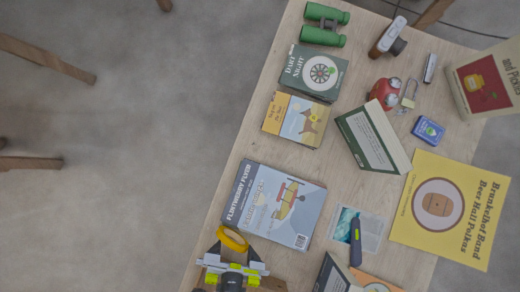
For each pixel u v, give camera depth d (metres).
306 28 0.851
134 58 1.670
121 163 1.643
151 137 1.650
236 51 1.673
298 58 0.860
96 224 1.626
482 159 1.650
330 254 0.847
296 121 0.852
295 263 0.875
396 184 0.886
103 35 1.676
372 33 0.907
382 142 0.647
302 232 0.849
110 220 1.628
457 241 0.875
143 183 1.638
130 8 1.683
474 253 0.873
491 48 0.732
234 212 0.851
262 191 0.854
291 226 0.850
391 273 0.874
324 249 0.877
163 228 1.627
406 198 0.880
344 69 0.859
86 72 1.582
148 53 1.671
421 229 0.876
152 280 1.614
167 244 1.623
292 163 0.888
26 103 1.656
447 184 0.882
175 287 1.612
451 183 0.882
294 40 0.905
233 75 1.667
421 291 0.872
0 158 1.333
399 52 0.848
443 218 0.878
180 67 1.668
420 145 0.892
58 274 1.613
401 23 0.821
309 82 0.857
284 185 0.855
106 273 1.614
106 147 1.646
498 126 1.659
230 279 0.686
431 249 0.873
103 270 1.615
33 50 1.291
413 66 0.903
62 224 1.626
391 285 0.854
